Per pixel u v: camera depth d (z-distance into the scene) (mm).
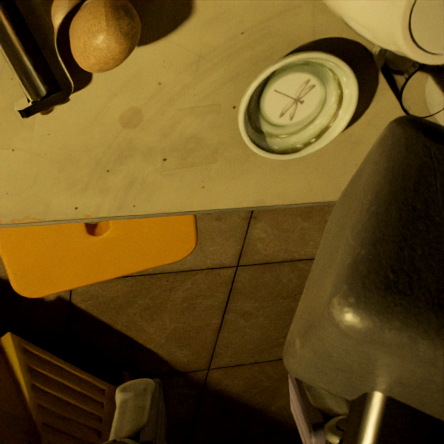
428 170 70
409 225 68
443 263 66
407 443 77
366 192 71
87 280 1093
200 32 534
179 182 621
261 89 569
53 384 1540
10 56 490
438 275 66
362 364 71
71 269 1071
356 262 67
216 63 555
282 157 600
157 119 574
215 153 611
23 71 499
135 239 1065
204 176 624
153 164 602
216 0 521
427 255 67
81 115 554
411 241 67
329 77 577
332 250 77
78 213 615
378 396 76
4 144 553
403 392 73
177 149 598
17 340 1507
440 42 418
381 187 70
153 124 576
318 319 70
